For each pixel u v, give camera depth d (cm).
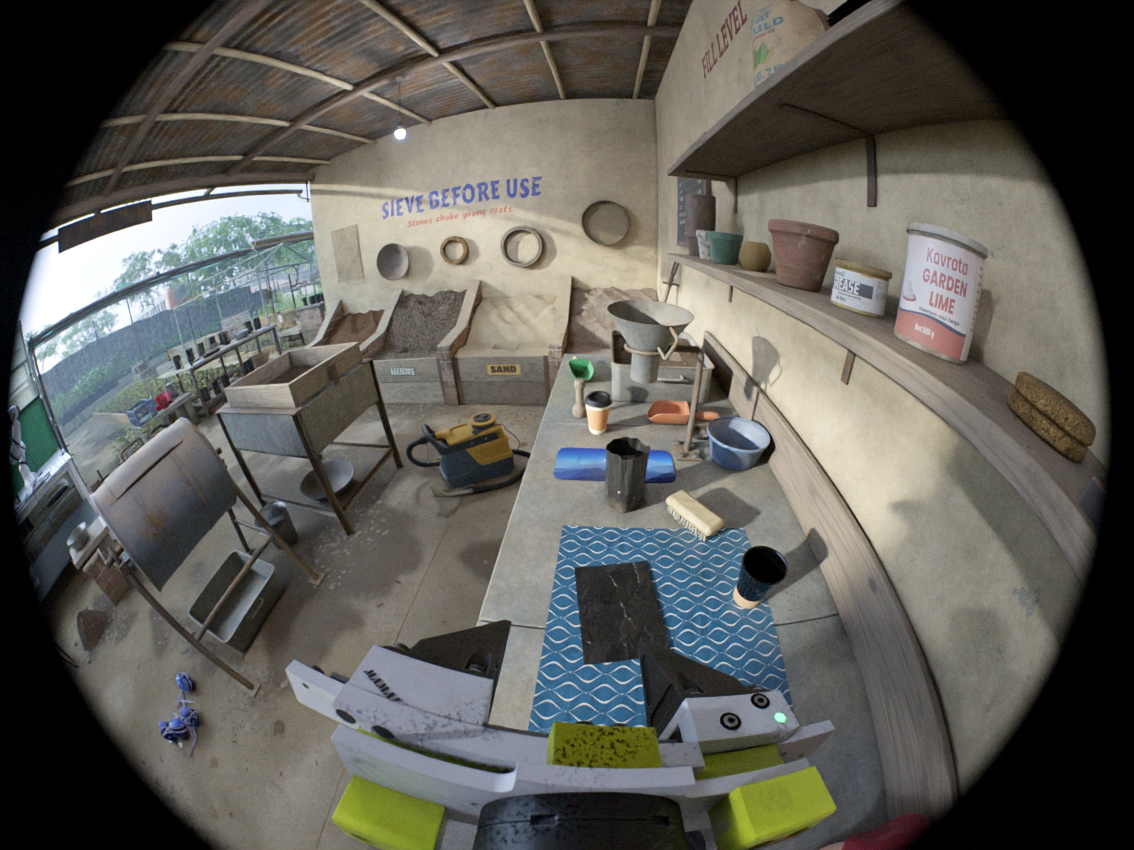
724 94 87.7
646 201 280.3
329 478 212.3
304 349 183.5
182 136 79.4
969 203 17.0
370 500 198.2
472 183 286.5
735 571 59.8
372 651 9.1
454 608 136.7
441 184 288.1
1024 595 10.5
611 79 201.0
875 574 39.1
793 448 74.3
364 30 83.1
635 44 139.7
